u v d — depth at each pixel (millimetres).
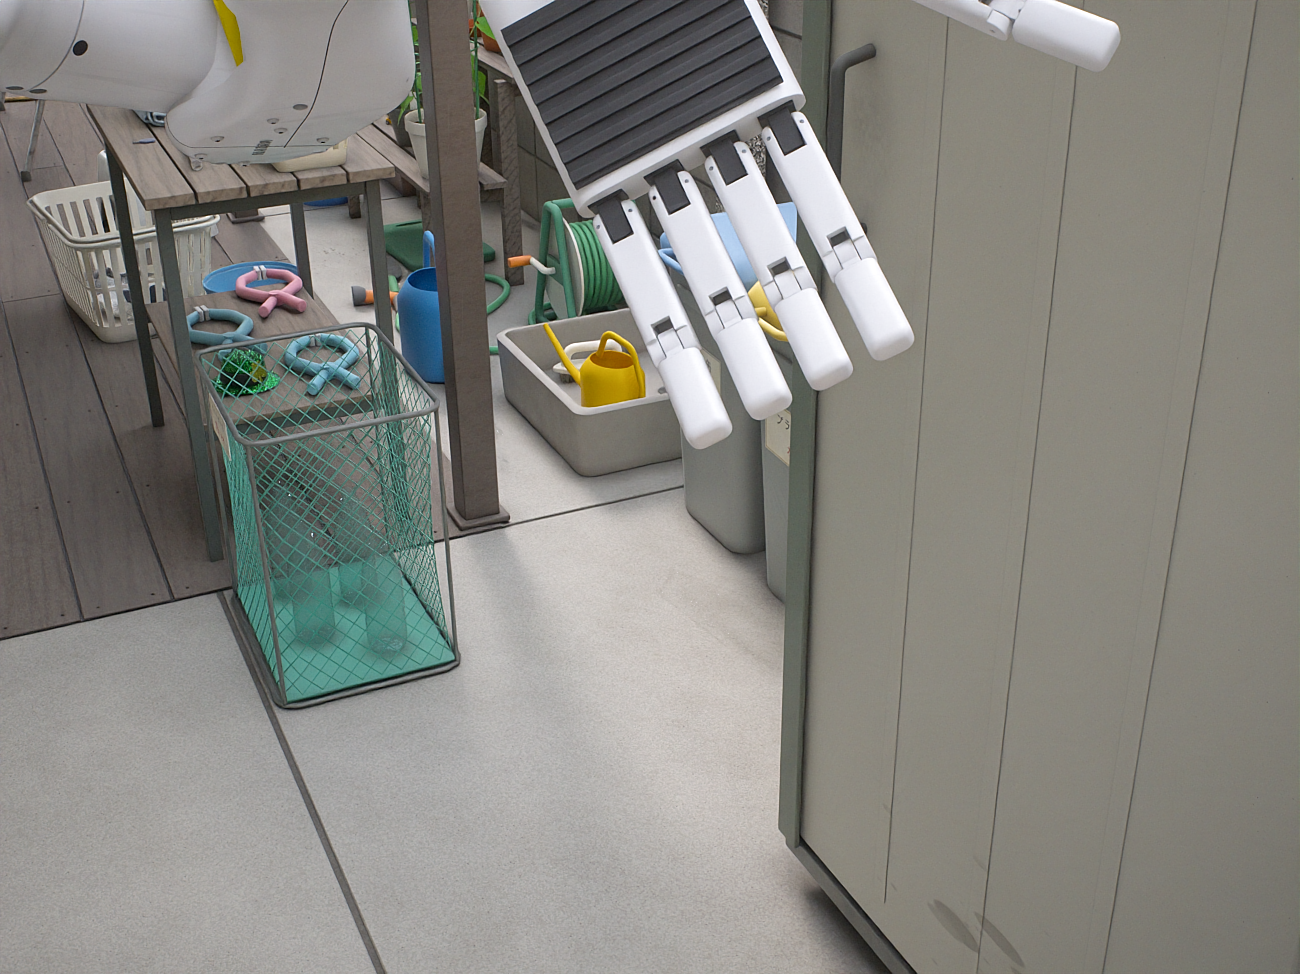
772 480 2614
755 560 2833
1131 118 1192
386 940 1981
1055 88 1263
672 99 480
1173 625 1267
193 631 2645
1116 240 1236
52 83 721
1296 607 1137
